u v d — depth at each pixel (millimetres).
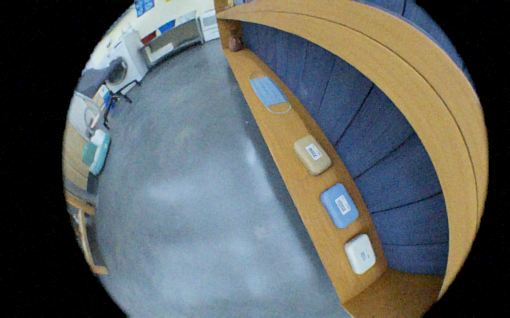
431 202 93
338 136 292
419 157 111
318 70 250
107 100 597
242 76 469
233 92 567
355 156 258
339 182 291
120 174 381
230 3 244
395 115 133
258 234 330
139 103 630
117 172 384
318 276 274
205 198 367
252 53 589
